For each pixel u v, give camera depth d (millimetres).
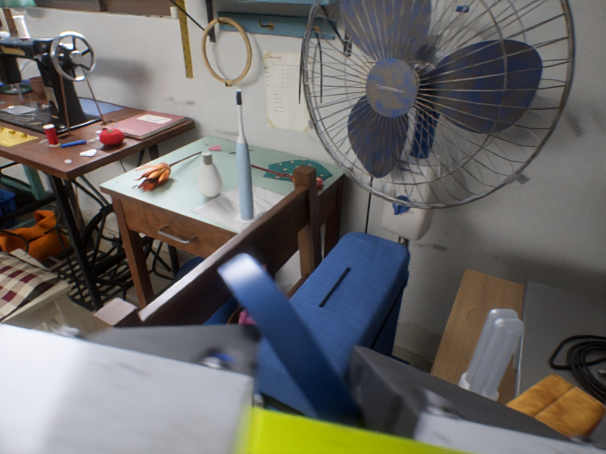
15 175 2193
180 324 461
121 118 1329
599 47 748
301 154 1192
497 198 968
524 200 939
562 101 516
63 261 1917
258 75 1140
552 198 907
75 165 1010
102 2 1396
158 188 995
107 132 1110
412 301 1240
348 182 1156
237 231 834
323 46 1007
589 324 551
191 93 1295
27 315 1047
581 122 815
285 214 618
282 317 106
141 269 1153
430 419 66
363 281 499
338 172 1082
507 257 1024
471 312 599
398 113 605
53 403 53
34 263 1175
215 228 857
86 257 1271
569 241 932
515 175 585
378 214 1156
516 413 87
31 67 1660
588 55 761
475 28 830
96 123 1285
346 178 1153
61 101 1194
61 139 1162
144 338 83
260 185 1013
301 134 1160
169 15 1281
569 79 502
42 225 1843
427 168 728
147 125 1229
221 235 883
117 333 82
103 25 1348
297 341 104
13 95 1558
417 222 809
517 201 948
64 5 1453
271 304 108
